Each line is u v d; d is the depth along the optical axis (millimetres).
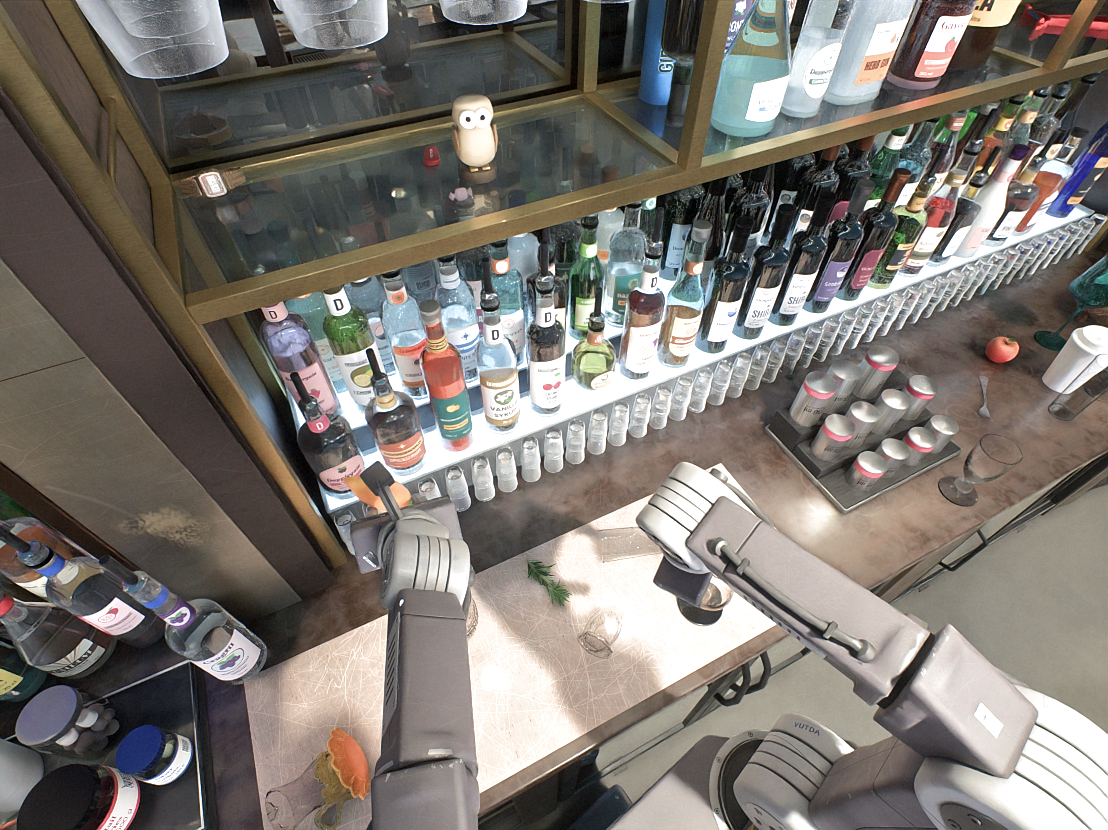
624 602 995
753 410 1276
